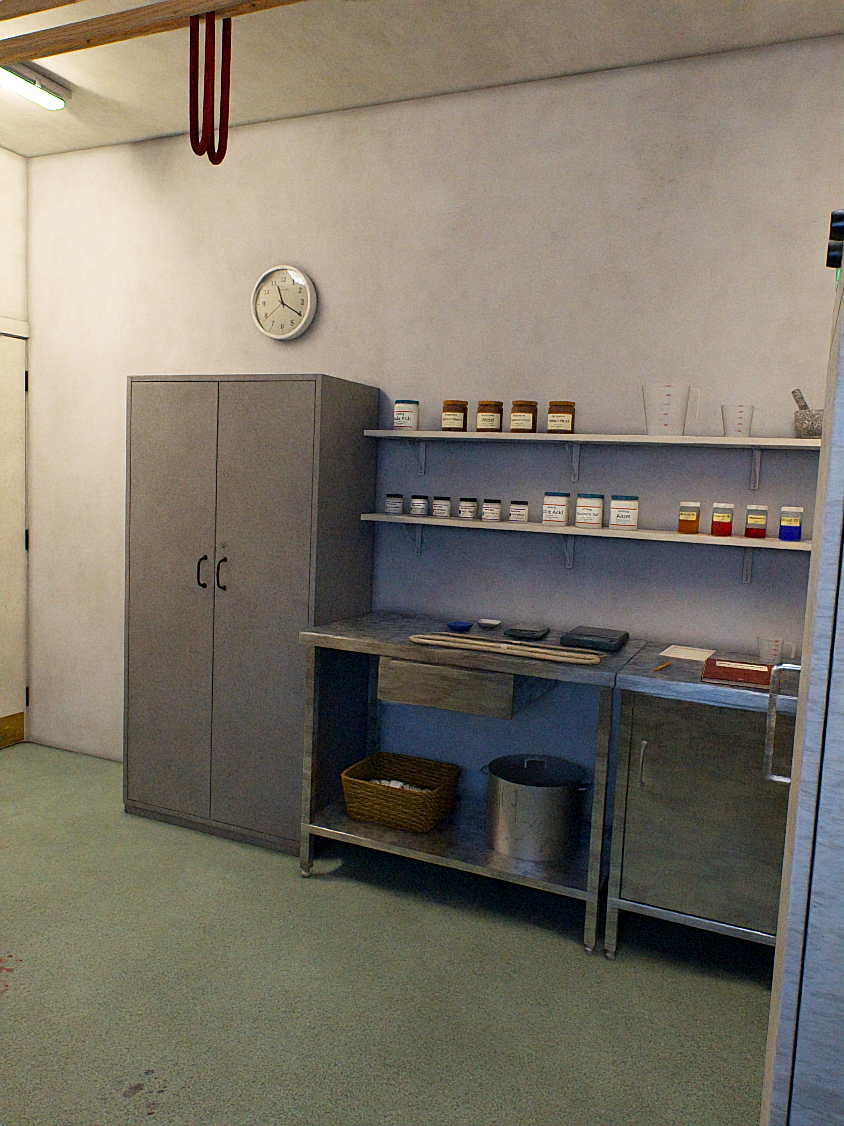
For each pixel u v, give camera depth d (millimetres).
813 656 933
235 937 2604
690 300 2881
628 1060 2126
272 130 3495
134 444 3332
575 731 3156
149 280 3809
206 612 3248
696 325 2879
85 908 2734
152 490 3312
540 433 2903
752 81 2754
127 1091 1943
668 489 2955
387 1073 2041
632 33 2693
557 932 2718
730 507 2747
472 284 3192
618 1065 2106
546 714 3197
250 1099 1936
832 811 934
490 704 2644
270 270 3492
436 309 3258
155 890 2870
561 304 3061
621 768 2516
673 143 2866
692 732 2429
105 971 2399
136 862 3067
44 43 1763
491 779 2871
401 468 3368
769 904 2377
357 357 3411
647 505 2989
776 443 2602
